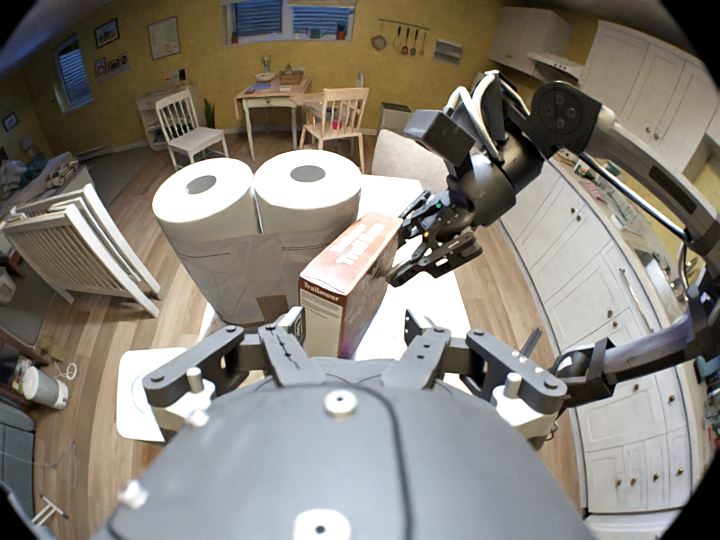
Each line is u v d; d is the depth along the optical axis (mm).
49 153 2074
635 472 399
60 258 768
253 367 106
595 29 731
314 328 210
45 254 751
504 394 66
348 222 271
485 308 1554
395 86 2494
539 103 152
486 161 214
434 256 230
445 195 275
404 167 1651
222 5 1504
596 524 415
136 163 2384
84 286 993
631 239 831
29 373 563
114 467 674
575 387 229
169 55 1789
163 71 1945
